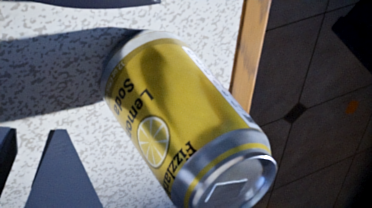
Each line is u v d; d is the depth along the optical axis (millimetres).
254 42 495
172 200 373
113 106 409
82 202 171
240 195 382
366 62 1800
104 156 493
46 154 195
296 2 1746
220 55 485
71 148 200
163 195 572
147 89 386
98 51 419
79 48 409
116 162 506
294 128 2184
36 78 407
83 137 466
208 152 353
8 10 363
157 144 372
